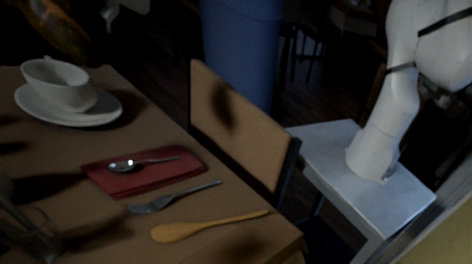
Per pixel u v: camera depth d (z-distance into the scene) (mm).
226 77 1441
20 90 442
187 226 434
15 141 408
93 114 487
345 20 2417
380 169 689
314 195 1761
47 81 455
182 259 410
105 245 376
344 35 3204
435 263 375
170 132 556
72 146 443
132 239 396
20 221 297
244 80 1459
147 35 2035
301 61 3020
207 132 684
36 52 1471
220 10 1198
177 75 1897
